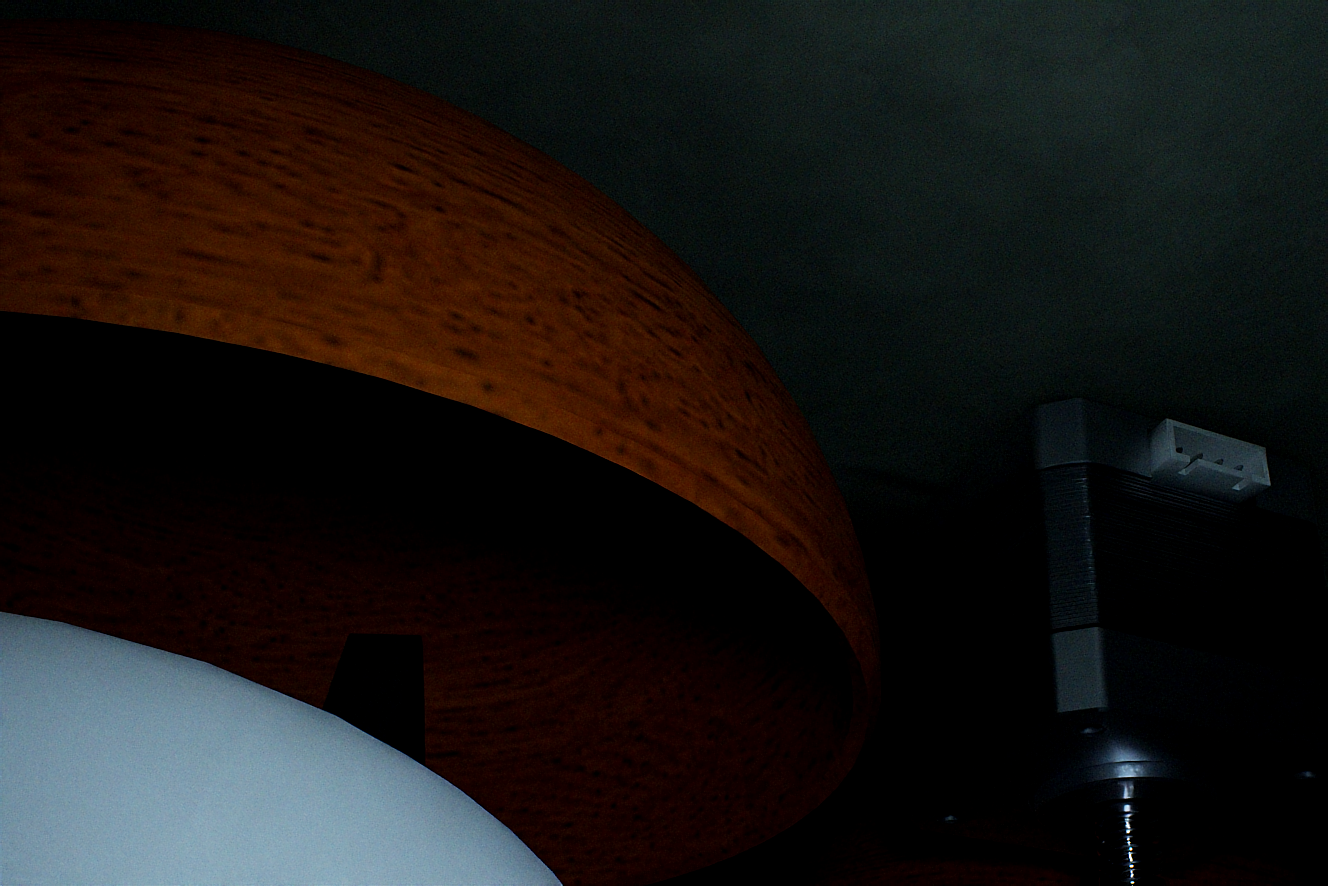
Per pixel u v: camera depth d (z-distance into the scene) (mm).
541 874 75
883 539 236
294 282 105
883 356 199
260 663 204
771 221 178
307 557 201
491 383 109
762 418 131
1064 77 161
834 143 168
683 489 119
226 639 202
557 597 199
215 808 61
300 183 110
